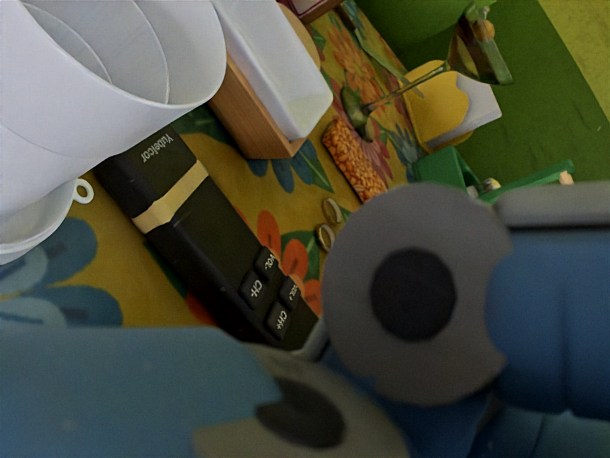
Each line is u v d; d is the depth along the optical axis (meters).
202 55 0.135
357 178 0.432
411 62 1.260
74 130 0.101
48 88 0.089
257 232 0.298
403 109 0.718
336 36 0.581
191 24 0.137
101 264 0.197
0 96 0.093
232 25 0.261
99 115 0.098
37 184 0.126
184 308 0.227
